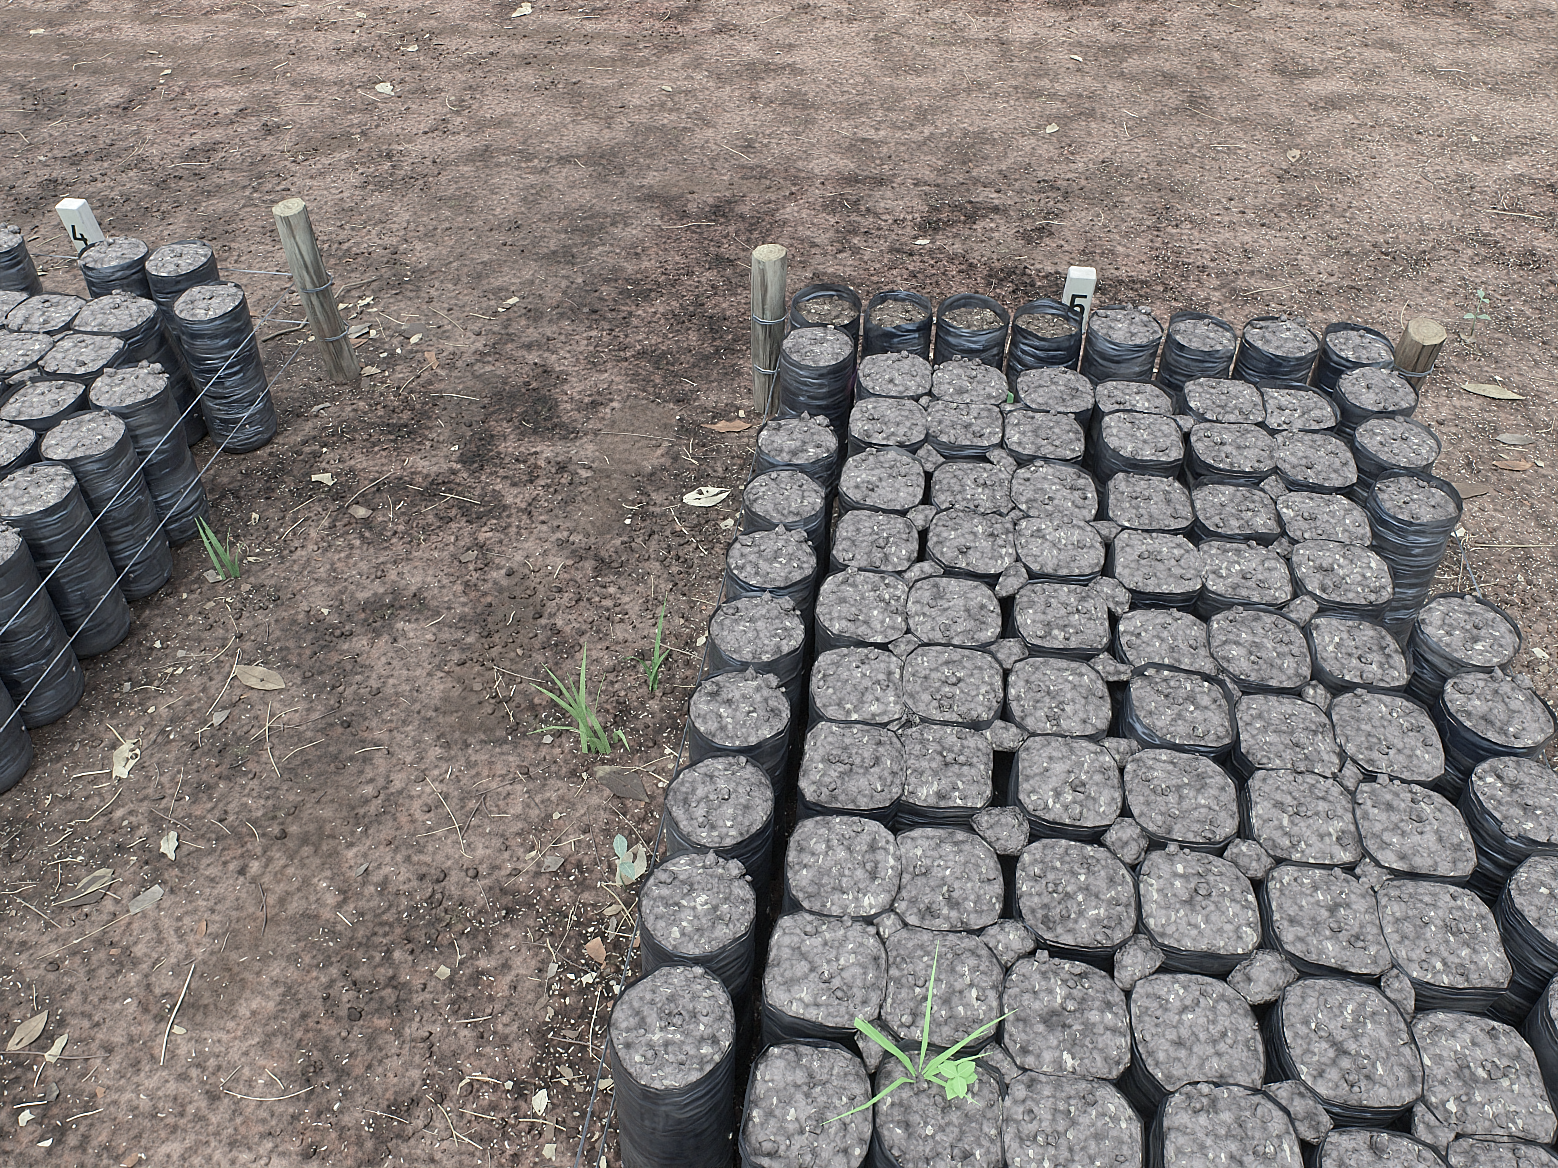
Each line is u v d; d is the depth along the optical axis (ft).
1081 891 2.627
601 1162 2.779
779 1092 2.347
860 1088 2.357
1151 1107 2.446
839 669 3.121
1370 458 3.766
